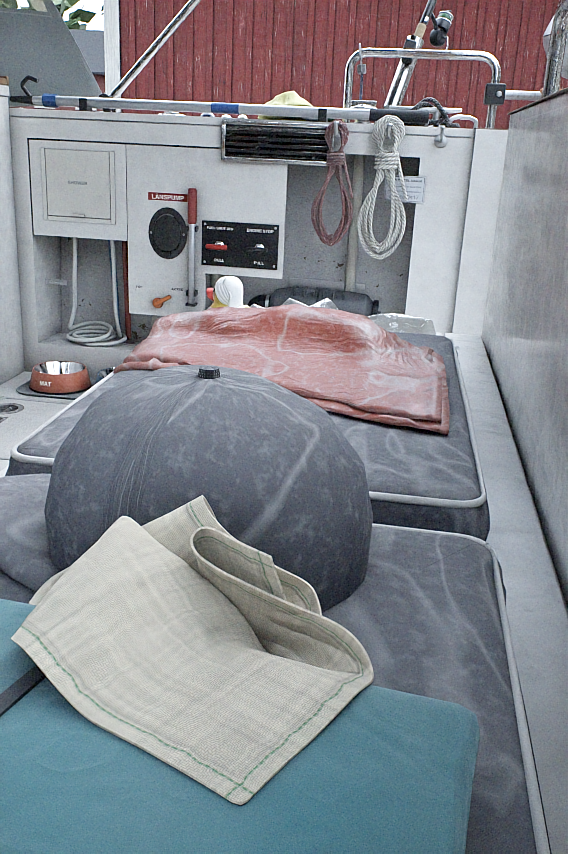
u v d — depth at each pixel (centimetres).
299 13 575.8
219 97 602.7
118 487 40.7
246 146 228.0
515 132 121.5
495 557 51.6
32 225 246.6
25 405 229.7
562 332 70.1
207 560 36.5
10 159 239.5
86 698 28.6
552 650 51.8
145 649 31.1
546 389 75.0
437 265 230.4
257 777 25.5
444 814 24.8
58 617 30.9
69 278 270.2
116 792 24.8
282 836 23.6
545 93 123.4
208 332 95.0
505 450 86.3
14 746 26.6
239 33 586.5
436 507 59.9
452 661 39.9
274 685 29.8
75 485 42.4
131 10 592.1
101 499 41.1
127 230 242.3
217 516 39.6
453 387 87.2
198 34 591.2
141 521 40.1
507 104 572.6
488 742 34.7
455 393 85.1
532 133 102.2
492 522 69.3
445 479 62.1
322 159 225.0
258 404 42.9
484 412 98.6
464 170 221.2
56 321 270.1
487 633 42.8
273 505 40.1
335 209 247.9
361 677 31.3
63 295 272.0
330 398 77.0
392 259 248.2
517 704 37.9
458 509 59.6
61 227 244.9
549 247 81.1
